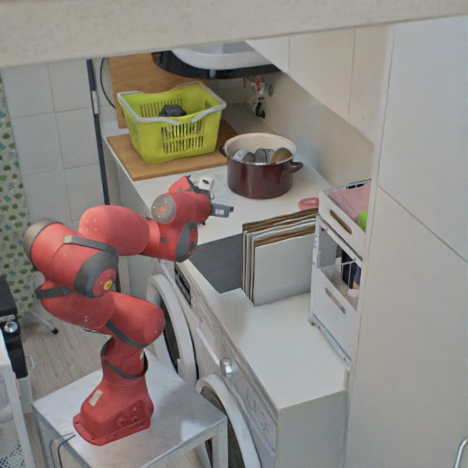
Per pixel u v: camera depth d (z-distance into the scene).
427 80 1.333
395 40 1.393
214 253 2.431
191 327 2.599
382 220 1.588
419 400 1.623
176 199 1.902
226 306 2.215
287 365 2.017
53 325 3.622
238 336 2.107
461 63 1.239
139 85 3.117
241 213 2.641
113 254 1.627
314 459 2.088
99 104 3.162
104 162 3.147
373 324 1.734
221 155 2.949
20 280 3.287
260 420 2.092
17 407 1.711
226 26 0.585
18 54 0.534
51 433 2.229
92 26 0.544
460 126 1.279
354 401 1.926
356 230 1.767
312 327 2.148
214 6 0.572
